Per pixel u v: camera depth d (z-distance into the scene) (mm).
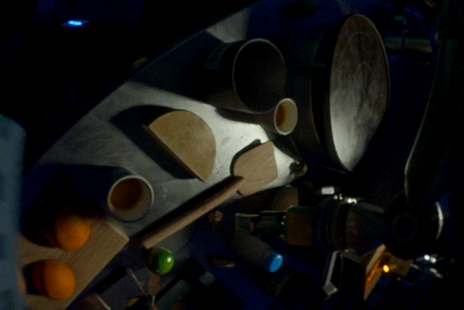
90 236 325
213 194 470
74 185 315
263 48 379
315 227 261
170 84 373
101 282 364
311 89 500
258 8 436
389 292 6423
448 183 156
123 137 348
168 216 422
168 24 1228
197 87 402
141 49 1181
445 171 157
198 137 391
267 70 414
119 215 312
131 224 383
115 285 382
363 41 524
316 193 285
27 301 260
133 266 398
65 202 288
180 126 367
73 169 310
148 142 374
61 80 974
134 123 354
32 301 266
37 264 270
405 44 658
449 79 155
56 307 296
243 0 1116
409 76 906
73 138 302
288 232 289
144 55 438
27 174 267
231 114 455
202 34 383
